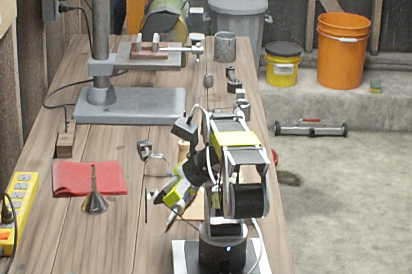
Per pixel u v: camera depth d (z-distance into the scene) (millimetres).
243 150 1292
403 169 3967
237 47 2815
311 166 3974
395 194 3729
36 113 2536
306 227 3448
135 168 1965
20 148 2138
